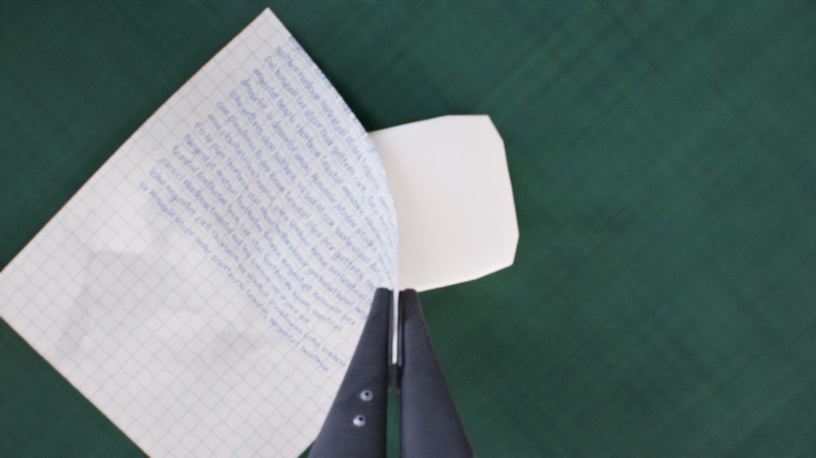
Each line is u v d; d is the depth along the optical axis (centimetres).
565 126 19.8
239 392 20.6
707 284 20.2
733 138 19.8
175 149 19.9
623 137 19.8
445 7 19.5
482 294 20.3
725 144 19.8
